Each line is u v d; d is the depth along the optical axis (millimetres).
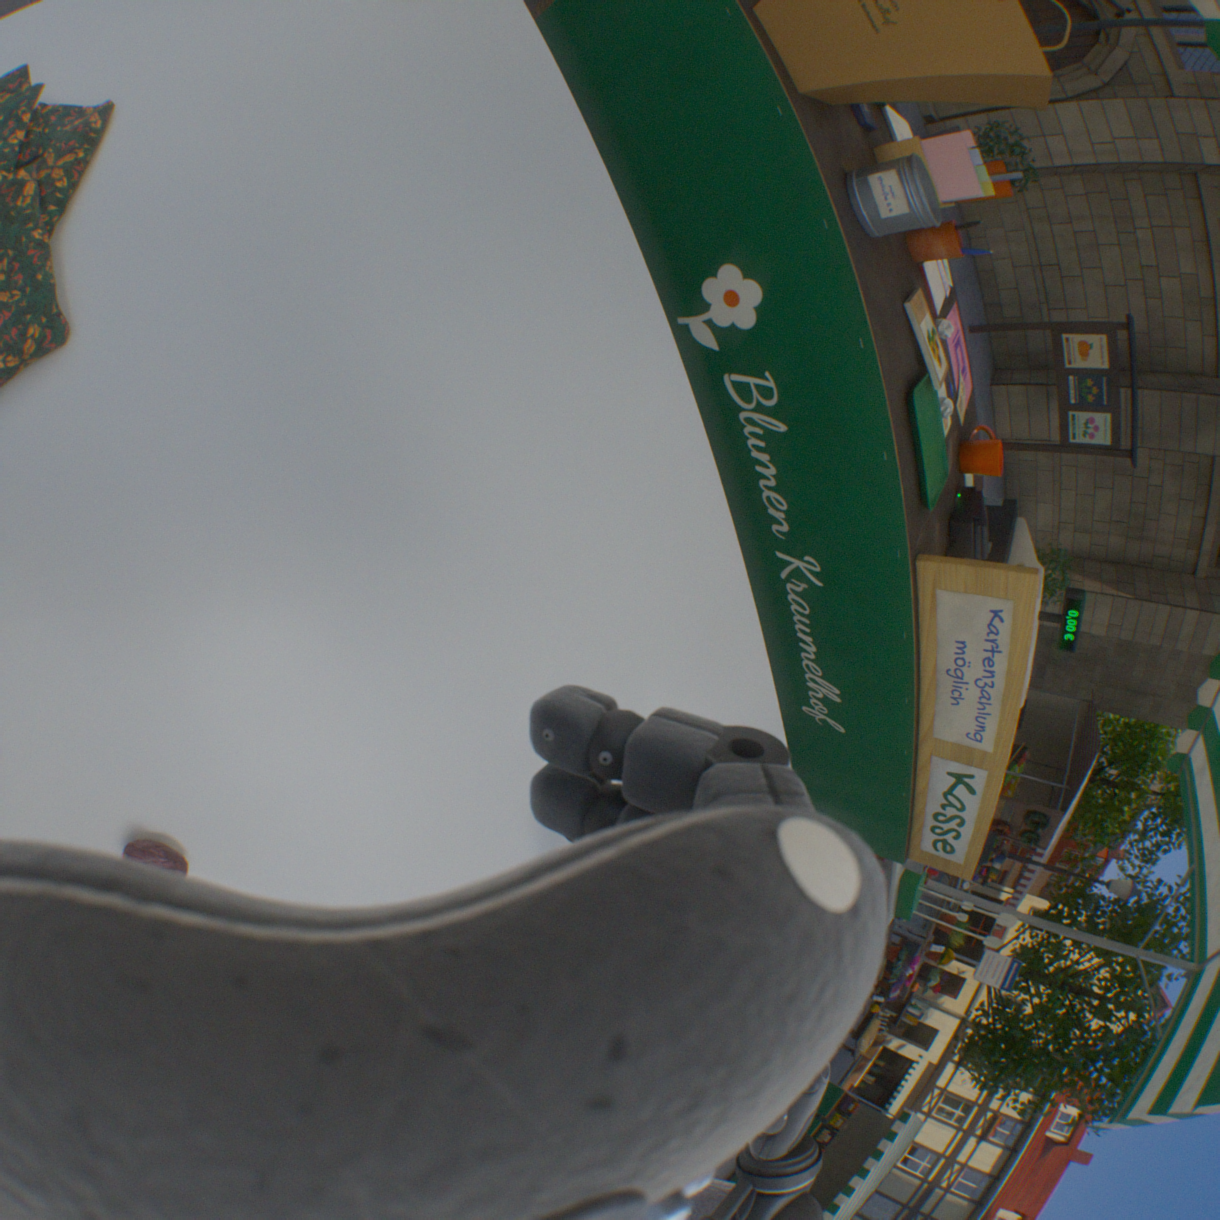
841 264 486
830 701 1006
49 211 100
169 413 201
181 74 120
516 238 321
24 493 147
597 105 505
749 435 759
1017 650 633
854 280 489
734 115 421
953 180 479
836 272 497
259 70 155
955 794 900
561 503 391
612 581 438
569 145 327
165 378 195
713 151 475
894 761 963
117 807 199
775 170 449
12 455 137
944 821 970
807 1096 218
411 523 316
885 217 451
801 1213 176
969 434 956
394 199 254
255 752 263
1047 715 8604
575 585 412
